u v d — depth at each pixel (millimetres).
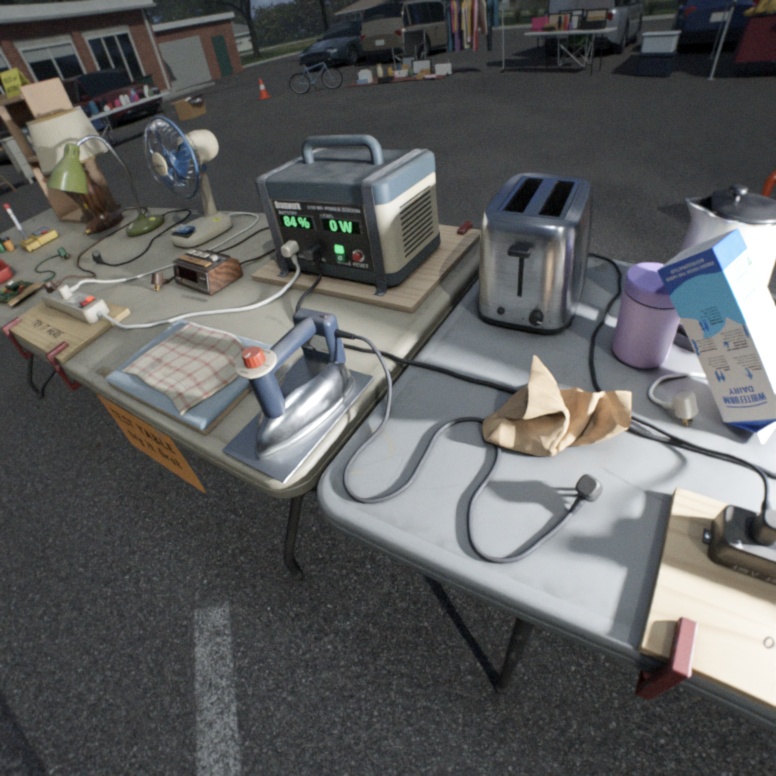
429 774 861
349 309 875
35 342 970
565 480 534
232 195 4030
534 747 869
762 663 340
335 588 1224
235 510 1461
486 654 1038
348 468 590
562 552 469
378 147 789
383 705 982
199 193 4309
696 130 4046
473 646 1058
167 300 1029
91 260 1350
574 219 628
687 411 544
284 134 5878
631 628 397
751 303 468
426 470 577
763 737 809
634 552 453
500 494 535
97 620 1211
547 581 448
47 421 1955
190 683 1060
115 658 1122
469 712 945
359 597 1196
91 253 1403
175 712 1008
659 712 873
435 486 557
